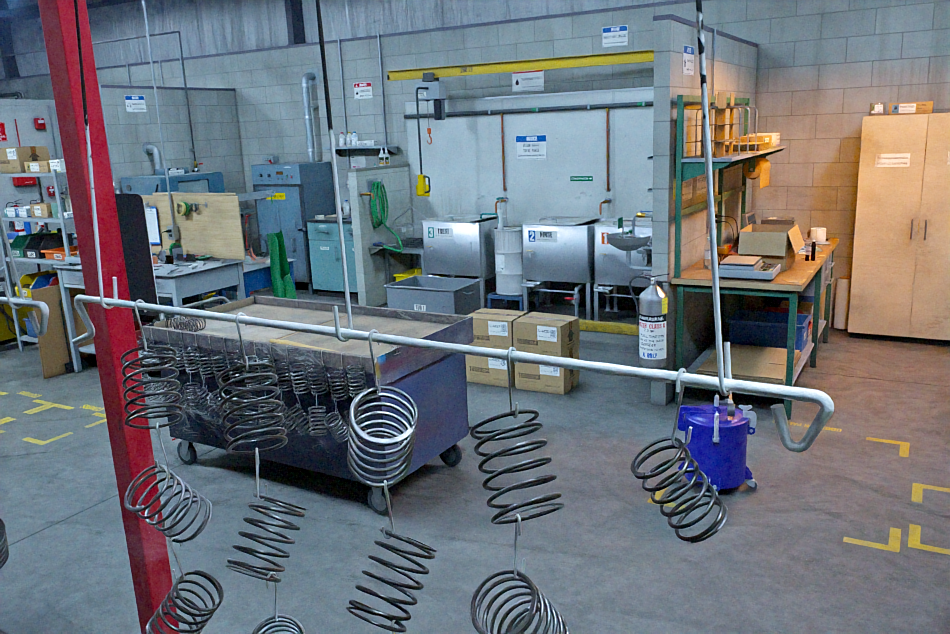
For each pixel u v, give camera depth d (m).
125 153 8.627
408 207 8.924
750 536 3.549
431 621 3.033
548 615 0.872
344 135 9.217
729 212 6.399
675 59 4.788
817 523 3.637
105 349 2.026
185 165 9.329
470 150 8.438
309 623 3.053
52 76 1.885
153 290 2.039
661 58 4.721
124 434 2.069
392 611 3.107
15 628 3.100
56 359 6.461
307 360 3.763
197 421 4.391
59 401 5.827
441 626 3.000
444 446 4.179
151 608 2.190
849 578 3.198
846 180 6.726
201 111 9.468
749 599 3.087
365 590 0.956
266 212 9.297
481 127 8.312
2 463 4.727
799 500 3.861
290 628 1.181
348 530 3.755
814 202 6.888
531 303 8.379
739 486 4.033
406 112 8.724
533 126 8.020
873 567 3.268
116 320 2.016
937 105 6.284
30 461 4.739
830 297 6.390
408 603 0.960
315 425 3.922
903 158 6.072
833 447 4.455
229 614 3.132
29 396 5.973
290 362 3.823
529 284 7.554
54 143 11.411
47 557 3.625
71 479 4.459
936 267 6.129
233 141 9.935
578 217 7.815
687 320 5.525
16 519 4.008
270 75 9.559
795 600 3.068
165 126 9.045
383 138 8.957
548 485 4.135
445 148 8.584
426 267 8.232
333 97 9.172
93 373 6.501
